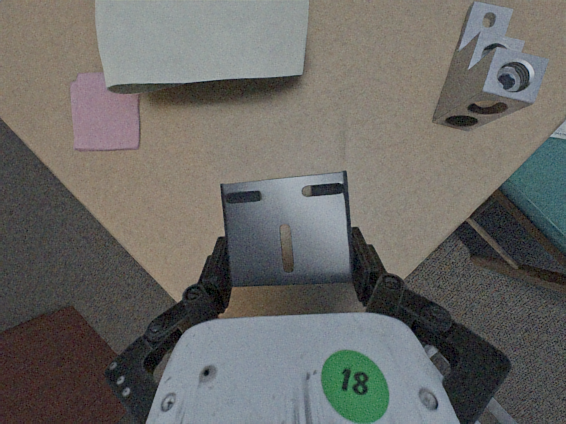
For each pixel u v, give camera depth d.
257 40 0.141
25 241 1.140
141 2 0.143
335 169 0.183
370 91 0.177
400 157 0.176
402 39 0.173
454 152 0.170
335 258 0.134
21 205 1.136
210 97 0.196
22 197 1.133
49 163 0.223
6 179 1.144
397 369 0.073
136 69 0.149
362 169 0.180
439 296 0.869
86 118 0.210
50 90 0.219
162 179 0.205
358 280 0.131
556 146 0.384
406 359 0.076
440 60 0.169
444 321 0.096
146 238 0.210
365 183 0.181
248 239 0.141
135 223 0.211
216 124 0.196
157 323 0.111
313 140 0.185
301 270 0.137
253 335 0.089
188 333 0.094
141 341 0.108
